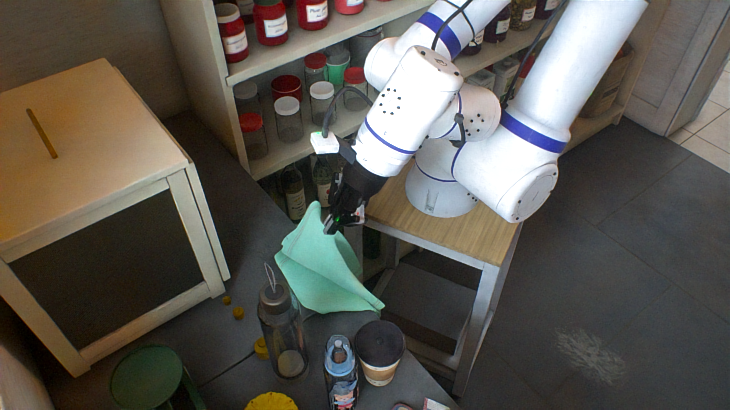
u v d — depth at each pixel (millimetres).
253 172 1414
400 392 952
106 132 872
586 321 2065
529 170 1117
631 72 2632
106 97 935
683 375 1917
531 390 1884
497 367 1942
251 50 1253
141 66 1347
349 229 1484
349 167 909
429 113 819
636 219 2407
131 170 812
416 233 1362
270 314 806
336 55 1602
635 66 2602
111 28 1249
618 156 2684
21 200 773
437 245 1359
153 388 826
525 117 1101
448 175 1308
